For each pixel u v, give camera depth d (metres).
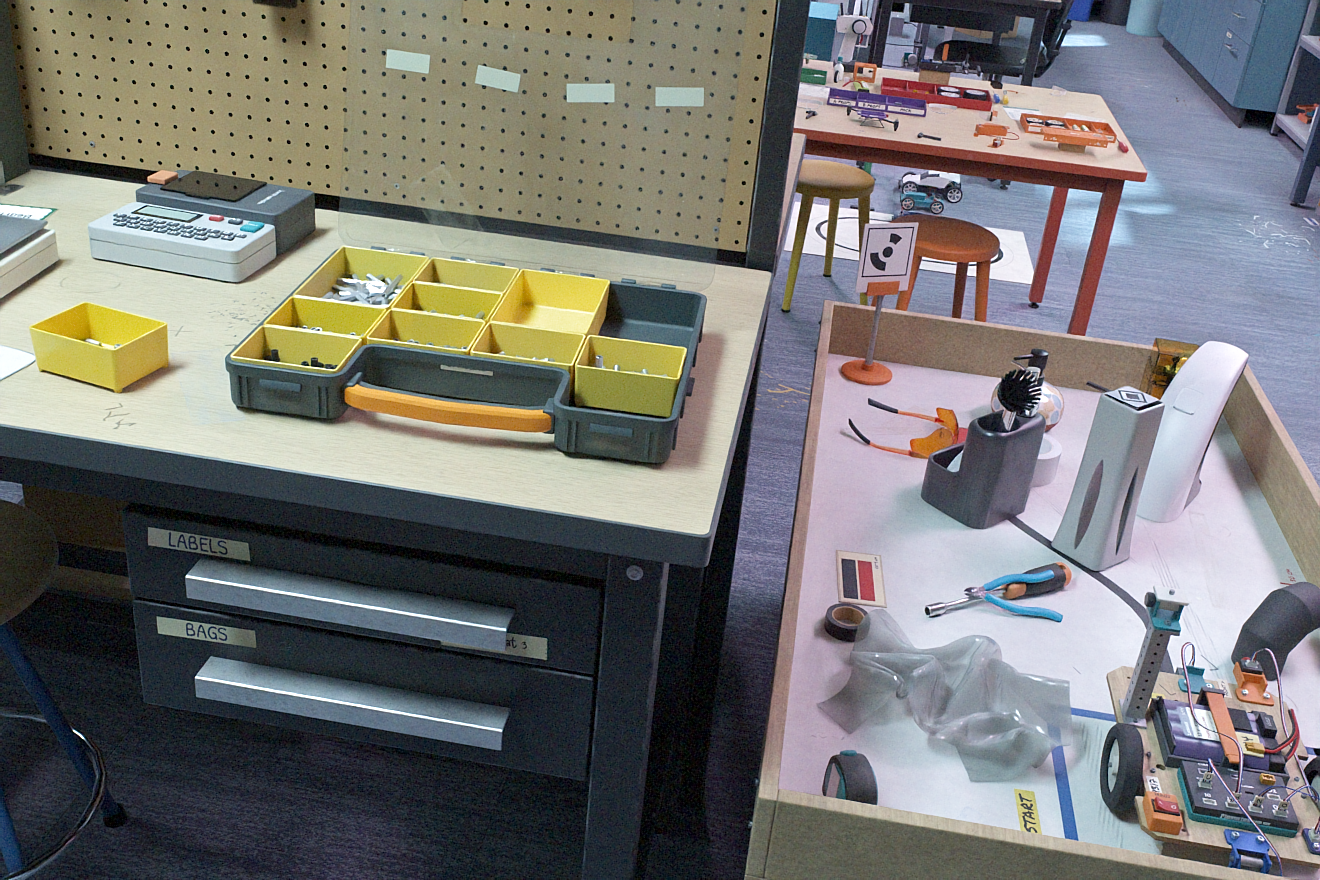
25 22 1.681
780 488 3.022
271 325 1.258
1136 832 1.381
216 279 1.482
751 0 1.534
